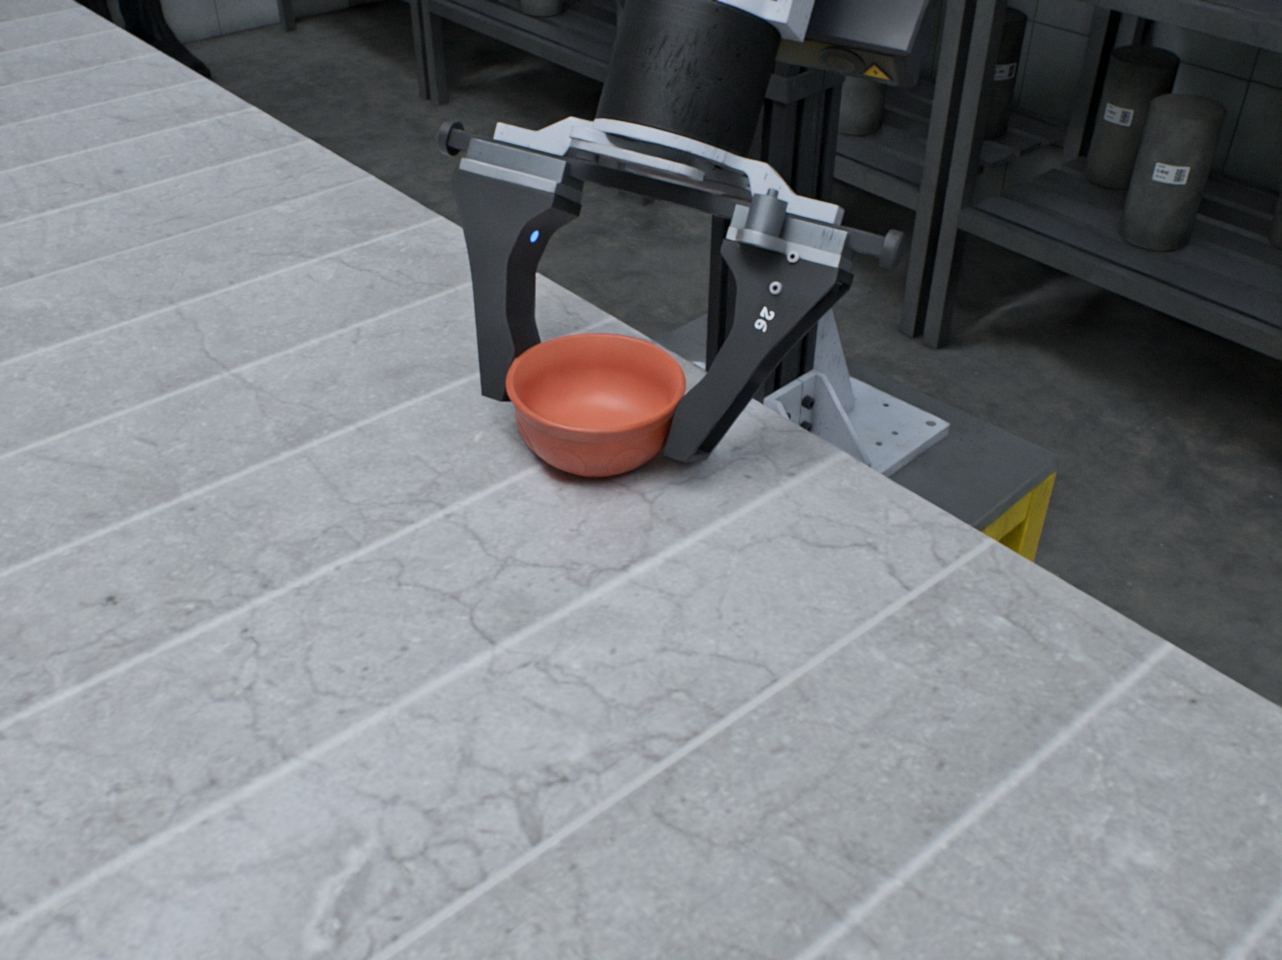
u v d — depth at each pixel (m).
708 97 0.417
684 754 0.352
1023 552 1.059
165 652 0.383
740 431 0.480
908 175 2.032
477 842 0.328
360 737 0.356
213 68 3.179
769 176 0.428
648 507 0.442
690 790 0.341
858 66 0.487
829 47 0.482
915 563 0.418
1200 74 2.017
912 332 2.102
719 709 0.365
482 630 0.392
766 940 0.305
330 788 0.342
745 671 0.378
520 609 0.399
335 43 3.342
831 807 0.337
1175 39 2.025
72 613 0.397
